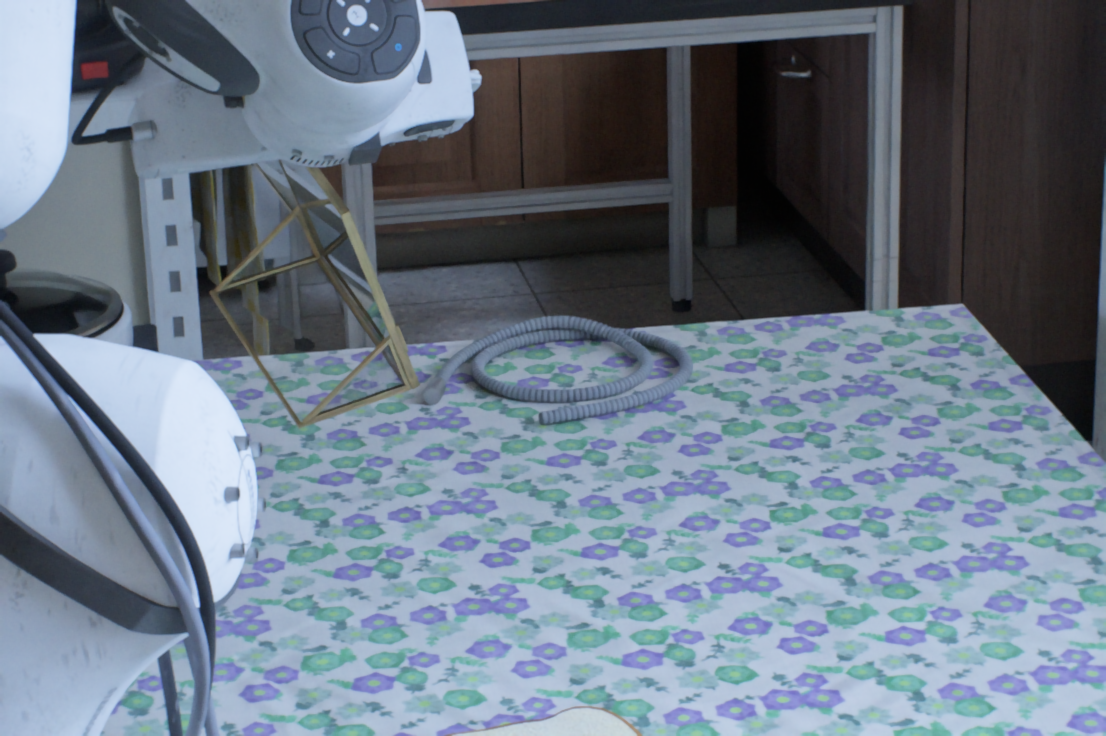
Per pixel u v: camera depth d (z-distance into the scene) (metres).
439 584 1.669
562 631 1.602
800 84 4.371
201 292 4.503
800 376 1.994
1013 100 3.588
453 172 4.511
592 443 1.881
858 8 3.071
